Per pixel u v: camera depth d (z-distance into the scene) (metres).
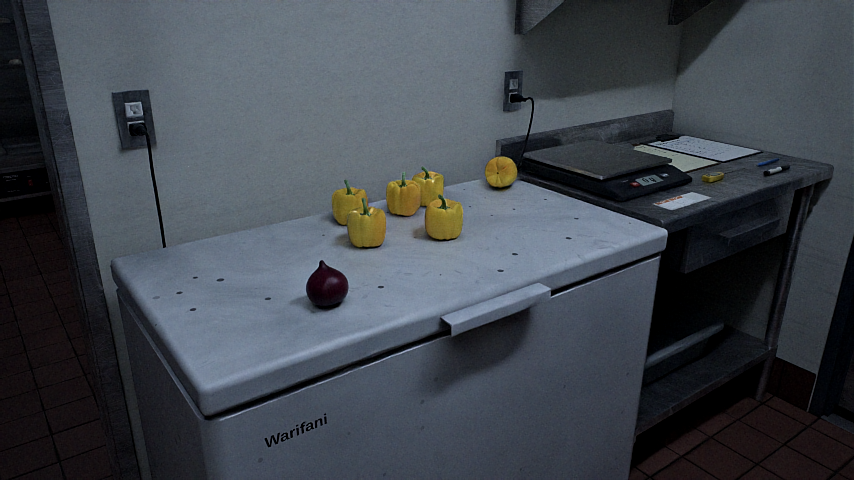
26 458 2.052
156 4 1.325
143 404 1.379
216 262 1.325
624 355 1.560
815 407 2.250
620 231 1.490
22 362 2.564
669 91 2.411
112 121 1.343
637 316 1.542
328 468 1.111
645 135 2.365
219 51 1.426
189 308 1.141
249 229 1.498
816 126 2.054
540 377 1.389
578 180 1.774
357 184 1.736
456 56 1.800
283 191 1.616
